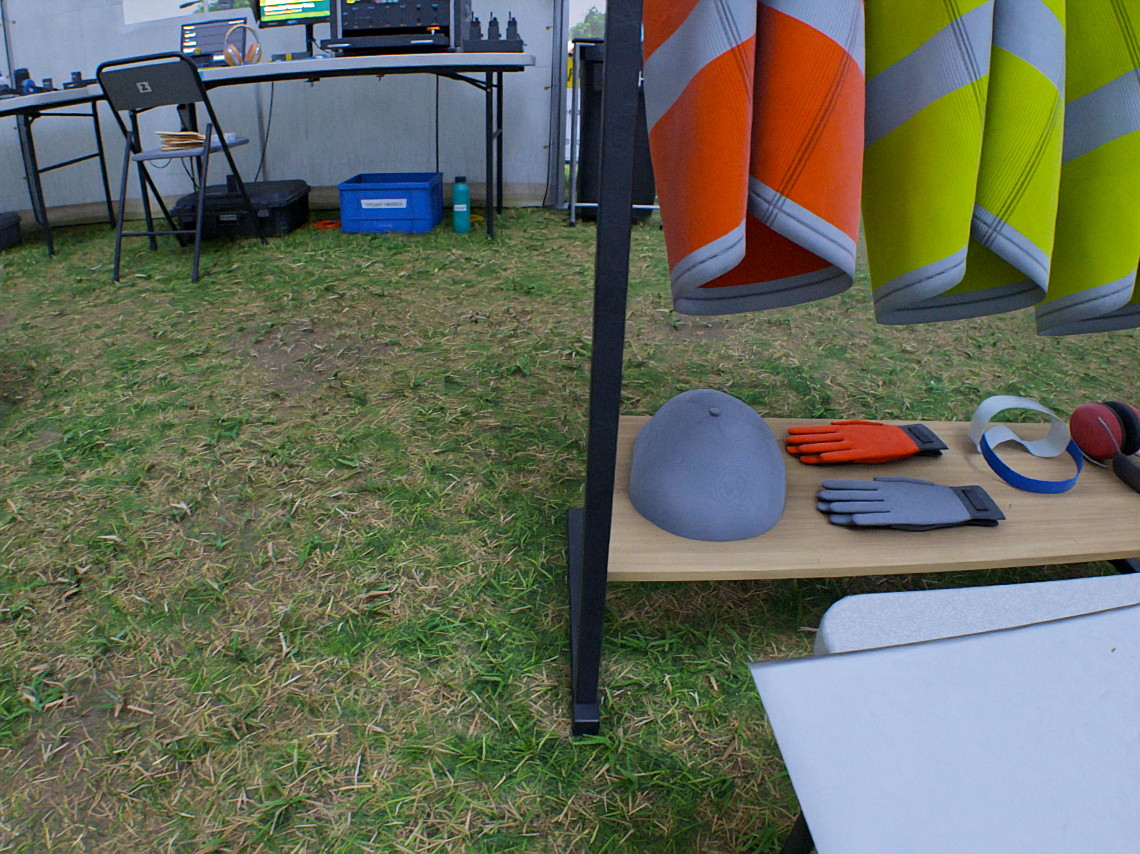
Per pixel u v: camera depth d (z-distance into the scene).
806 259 0.574
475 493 1.192
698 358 1.739
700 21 0.445
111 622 0.861
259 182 2.999
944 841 0.211
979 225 0.493
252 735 0.729
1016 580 0.983
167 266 2.426
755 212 0.493
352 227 2.839
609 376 0.568
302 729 0.745
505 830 0.651
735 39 0.429
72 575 0.936
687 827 0.645
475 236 2.778
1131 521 0.776
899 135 0.506
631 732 0.768
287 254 2.571
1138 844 0.197
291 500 1.150
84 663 0.790
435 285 2.183
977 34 0.424
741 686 0.829
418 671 0.838
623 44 0.443
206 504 1.125
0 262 2.670
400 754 0.718
